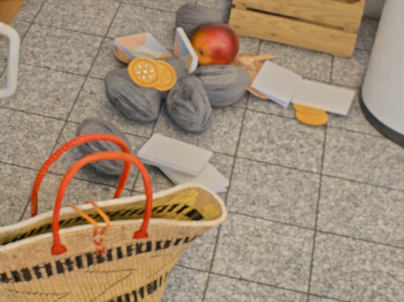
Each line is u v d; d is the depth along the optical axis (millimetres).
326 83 2727
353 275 2136
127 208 1966
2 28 1816
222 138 2487
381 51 2532
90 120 2330
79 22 2864
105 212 1953
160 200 1978
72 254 1844
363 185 2386
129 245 1883
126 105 2468
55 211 1780
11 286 1828
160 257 1925
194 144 2457
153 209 1996
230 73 2535
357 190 2369
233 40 2628
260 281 2100
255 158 2434
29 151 2379
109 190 2293
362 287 2109
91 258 1860
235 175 2376
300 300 2065
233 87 2521
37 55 2710
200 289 2067
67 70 2666
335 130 2555
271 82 2644
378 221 2285
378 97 2564
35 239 1802
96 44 2779
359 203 2331
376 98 2572
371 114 2597
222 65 2561
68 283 1853
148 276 1928
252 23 2851
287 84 2660
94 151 2283
